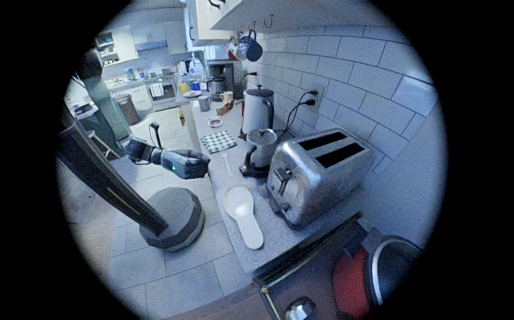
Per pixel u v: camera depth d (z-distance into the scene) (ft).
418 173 0.812
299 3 0.710
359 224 1.365
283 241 0.960
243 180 1.428
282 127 2.373
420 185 0.804
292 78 1.950
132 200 1.883
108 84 7.799
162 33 7.498
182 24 7.706
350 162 0.787
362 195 1.412
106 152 5.061
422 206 0.795
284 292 0.913
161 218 2.769
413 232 0.871
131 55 7.387
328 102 1.527
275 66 2.210
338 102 1.402
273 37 1.965
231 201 1.211
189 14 3.672
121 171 5.077
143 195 4.283
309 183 0.709
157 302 2.058
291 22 1.244
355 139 1.019
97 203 3.723
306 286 0.939
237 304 2.260
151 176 5.002
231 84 3.217
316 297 0.860
